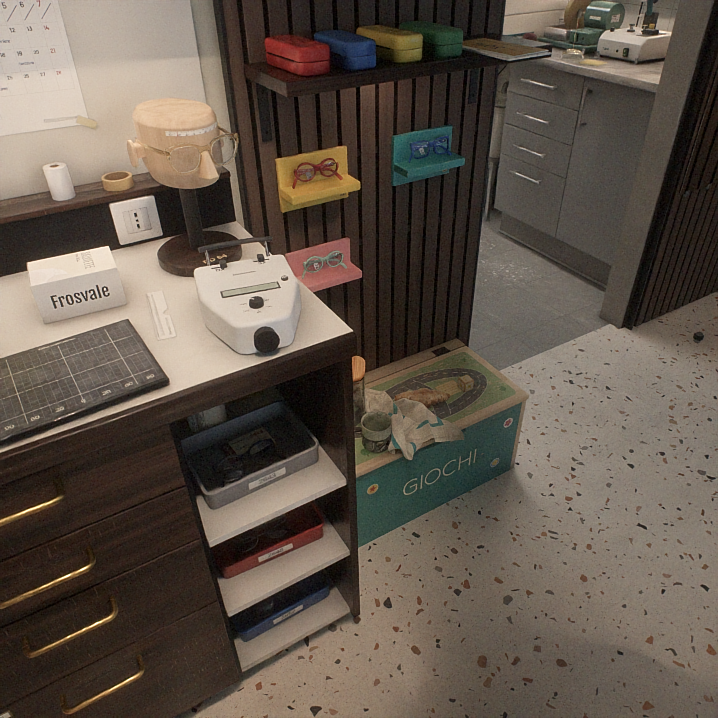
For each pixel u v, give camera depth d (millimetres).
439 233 1710
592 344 2466
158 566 1005
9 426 765
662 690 1377
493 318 2632
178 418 847
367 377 1812
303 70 1089
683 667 1418
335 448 1155
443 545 1698
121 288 1008
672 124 2072
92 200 1119
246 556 1227
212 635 1179
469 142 1594
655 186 2200
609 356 2399
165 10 1102
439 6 1355
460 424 1641
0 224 1068
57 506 841
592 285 2849
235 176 1341
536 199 2940
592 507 1798
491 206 3618
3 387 829
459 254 1786
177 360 897
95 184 1179
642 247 2329
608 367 2342
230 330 887
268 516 1095
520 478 1893
